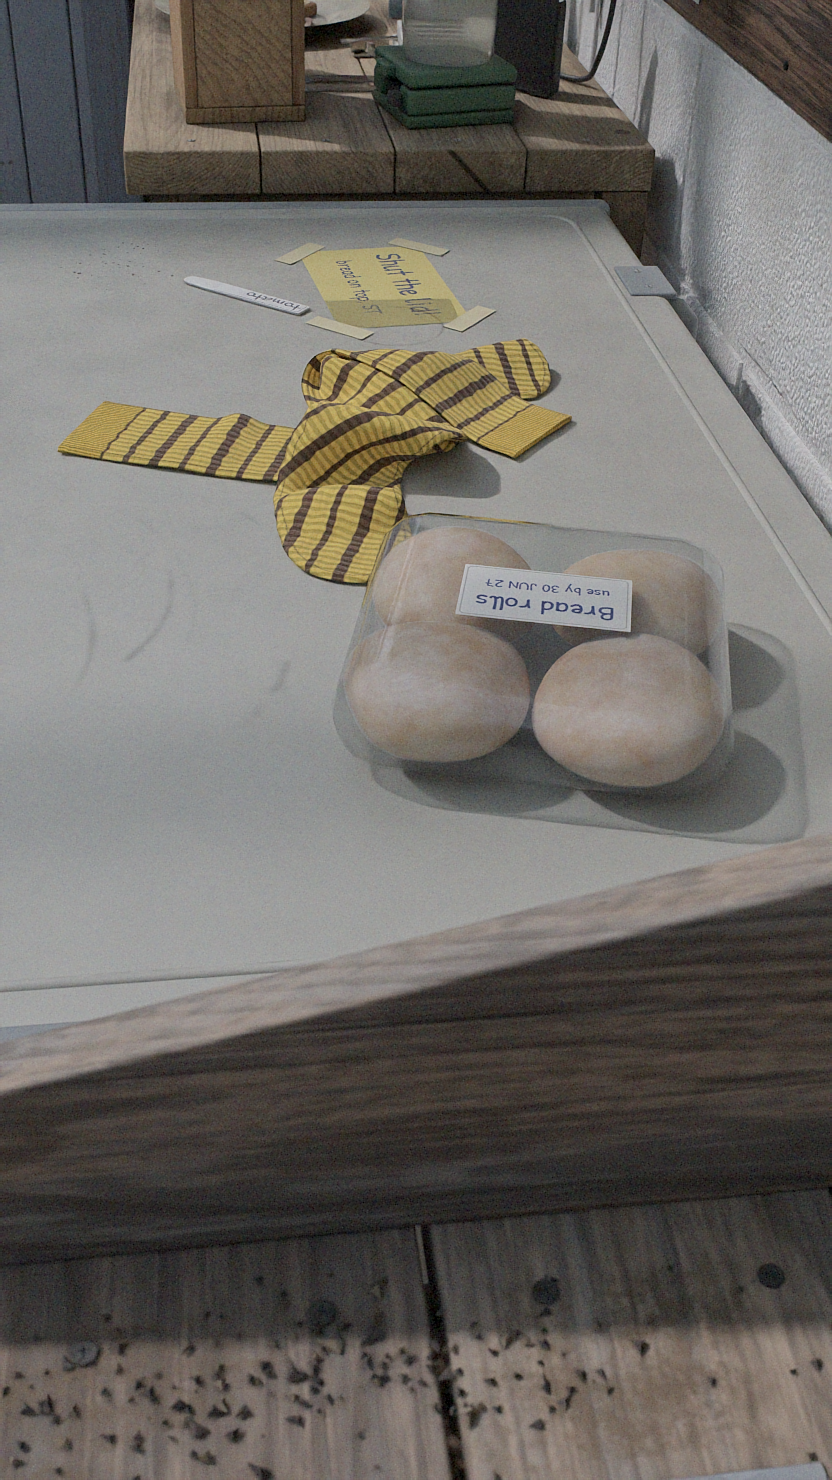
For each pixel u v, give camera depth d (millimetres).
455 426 939
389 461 895
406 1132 398
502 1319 404
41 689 718
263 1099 382
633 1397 388
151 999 564
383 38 1565
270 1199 408
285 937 592
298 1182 405
